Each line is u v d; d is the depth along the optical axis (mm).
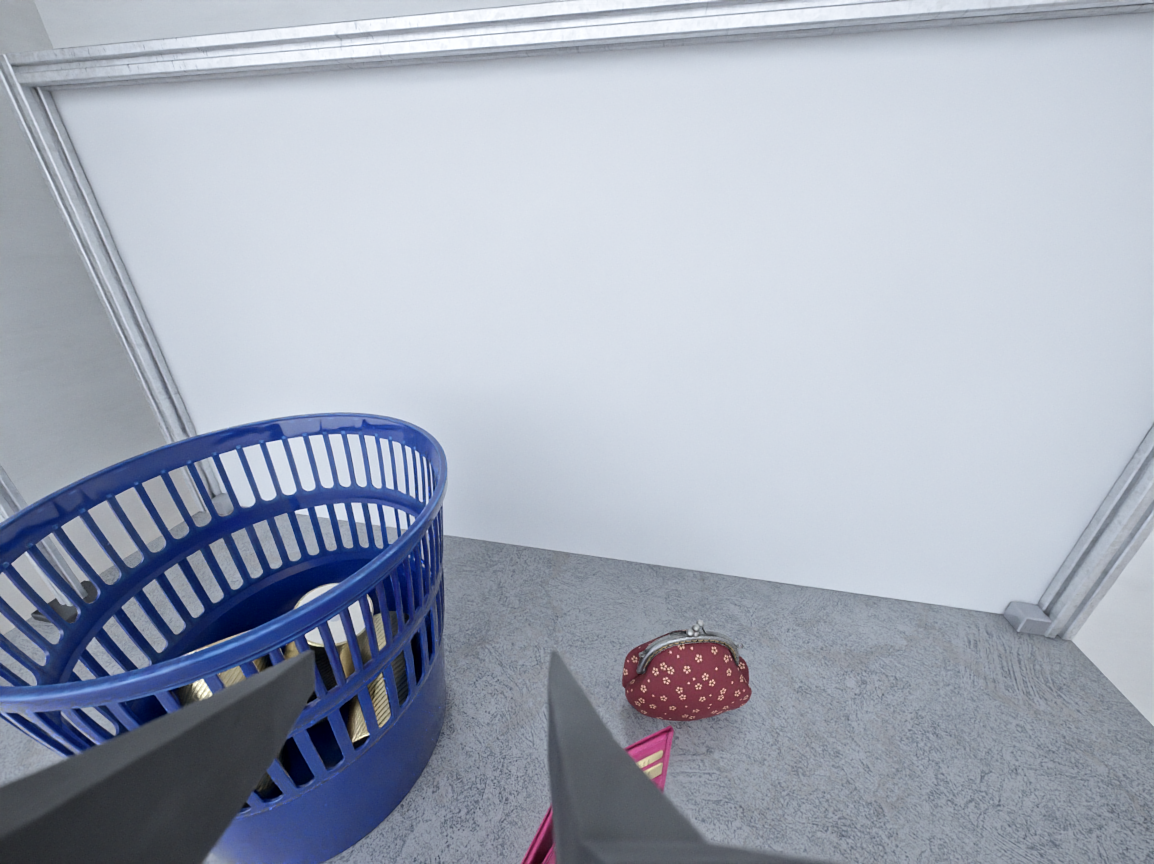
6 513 508
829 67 378
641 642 536
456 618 568
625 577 632
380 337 583
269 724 92
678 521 614
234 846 309
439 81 442
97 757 68
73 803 60
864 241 427
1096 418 453
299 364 629
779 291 462
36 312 623
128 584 363
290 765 412
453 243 509
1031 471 489
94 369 692
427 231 510
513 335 544
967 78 364
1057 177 379
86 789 62
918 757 422
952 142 383
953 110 374
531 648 529
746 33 371
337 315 582
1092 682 489
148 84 502
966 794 395
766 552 606
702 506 595
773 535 592
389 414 635
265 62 439
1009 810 384
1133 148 362
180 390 699
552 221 477
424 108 455
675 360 516
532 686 486
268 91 479
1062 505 498
